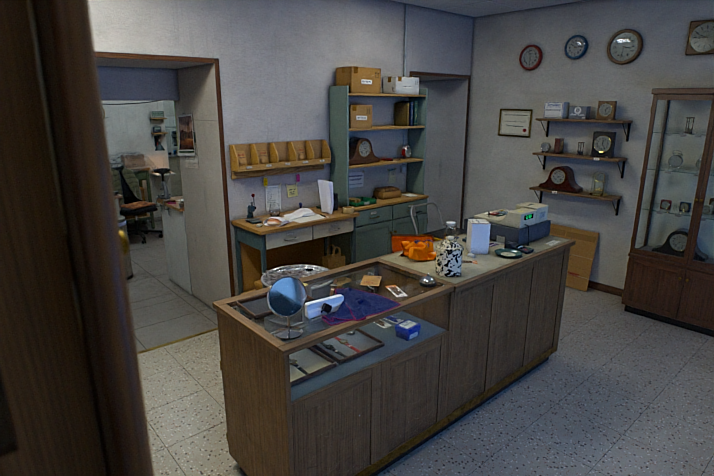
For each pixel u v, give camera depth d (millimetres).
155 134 7380
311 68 4084
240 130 3771
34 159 268
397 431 2377
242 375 2122
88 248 276
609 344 3719
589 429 2735
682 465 2444
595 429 2734
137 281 5051
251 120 3816
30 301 281
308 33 3995
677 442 2616
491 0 4484
